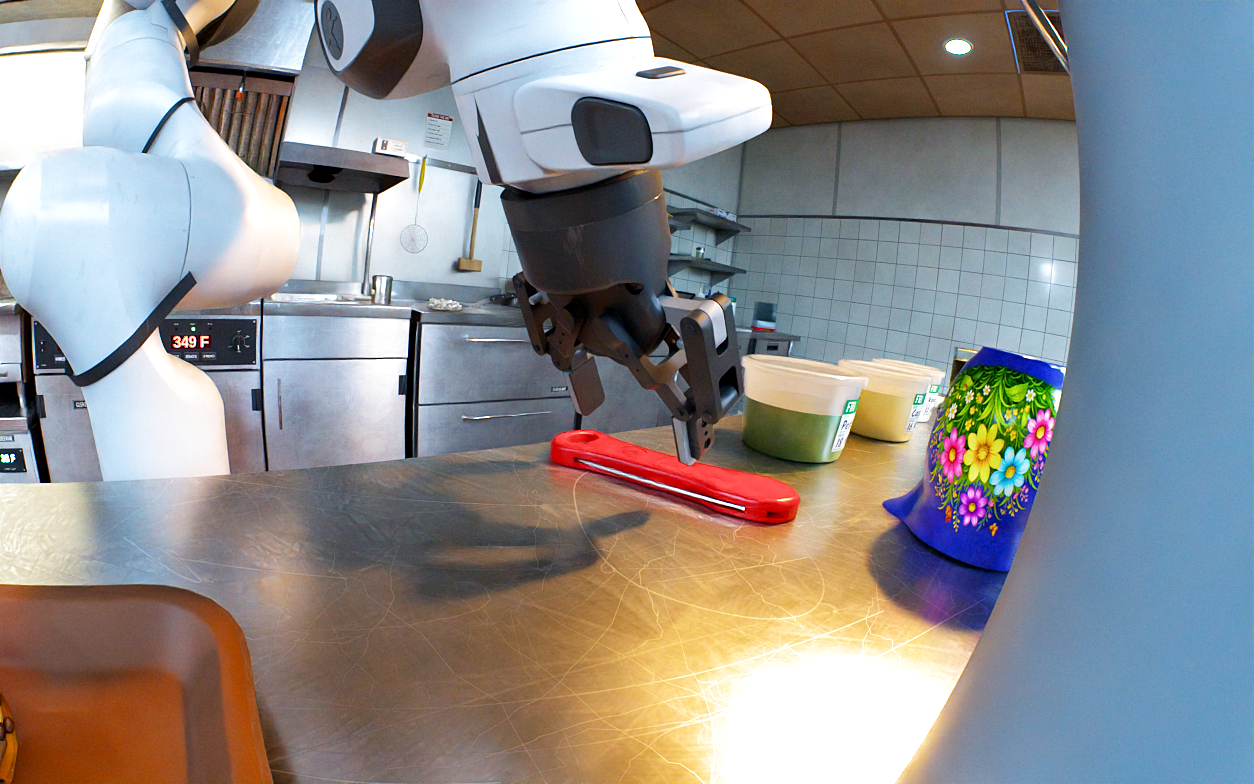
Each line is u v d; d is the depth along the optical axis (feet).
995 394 0.706
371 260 6.865
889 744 0.347
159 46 0.696
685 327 0.664
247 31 3.358
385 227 6.901
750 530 0.851
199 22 0.873
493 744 0.338
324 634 0.421
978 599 0.604
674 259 10.870
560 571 0.653
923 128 8.882
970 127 8.065
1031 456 0.642
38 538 0.315
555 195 0.602
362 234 6.671
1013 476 0.659
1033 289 7.485
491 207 8.094
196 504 0.583
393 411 5.051
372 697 0.357
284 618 0.423
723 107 0.451
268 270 0.970
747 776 0.325
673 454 1.263
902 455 1.463
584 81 0.469
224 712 0.220
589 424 6.906
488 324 5.563
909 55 6.583
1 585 0.165
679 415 0.793
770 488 0.941
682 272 11.817
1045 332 7.345
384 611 0.490
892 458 1.418
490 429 5.809
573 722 0.381
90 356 0.555
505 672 0.436
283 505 0.668
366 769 0.274
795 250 11.634
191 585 0.408
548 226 0.626
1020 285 7.688
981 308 8.355
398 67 0.574
